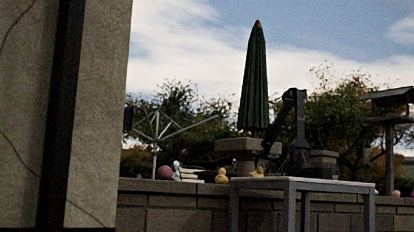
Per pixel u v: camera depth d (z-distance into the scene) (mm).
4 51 1142
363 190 2006
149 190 2038
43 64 1199
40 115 1183
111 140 1301
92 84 1279
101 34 1309
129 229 1990
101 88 1295
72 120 1155
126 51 1354
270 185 1939
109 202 1281
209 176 4709
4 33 1145
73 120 1159
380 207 3193
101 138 1282
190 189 2175
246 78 4763
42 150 1179
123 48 1349
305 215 2390
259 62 4756
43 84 1195
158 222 2085
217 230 2293
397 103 4895
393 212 3289
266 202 2518
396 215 3315
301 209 2417
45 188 1103
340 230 2889
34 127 1172
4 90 1134
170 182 2109
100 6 1314
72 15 1168
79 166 1236
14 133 1140
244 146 3064
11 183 1126
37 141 1173
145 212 2057
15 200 1129
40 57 1196
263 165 7237
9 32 1153
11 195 1124
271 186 1932
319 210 2785
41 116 1185
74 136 1235
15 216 1126
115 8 1343
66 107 1137
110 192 1286
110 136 1300
